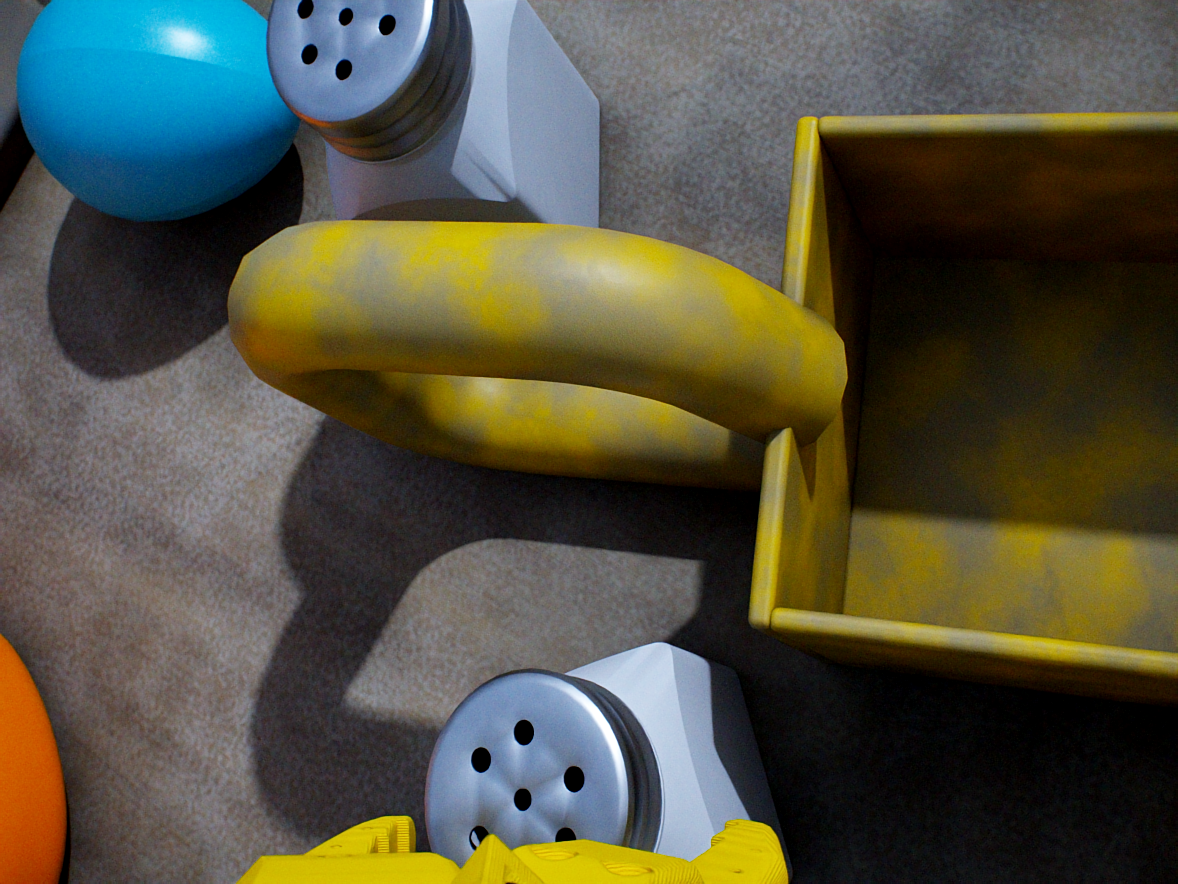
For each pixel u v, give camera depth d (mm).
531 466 348
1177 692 263
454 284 250
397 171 309
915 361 331
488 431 343
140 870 383
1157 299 315
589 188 361
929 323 331
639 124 370
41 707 391
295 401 392
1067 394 318
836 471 313
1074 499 313
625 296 243
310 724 373
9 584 414
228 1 373
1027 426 320
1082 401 316
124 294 418
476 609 363
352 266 258
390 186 312
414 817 359
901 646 258
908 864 317
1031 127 264
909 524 325
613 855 175
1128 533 308
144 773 388
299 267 263
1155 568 305
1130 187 280
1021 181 285
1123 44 331
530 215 324
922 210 307
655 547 349
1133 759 305
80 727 397
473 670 360
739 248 355
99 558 405
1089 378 317
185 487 399
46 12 372
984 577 317
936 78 345
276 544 386
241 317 276
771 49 361
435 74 290
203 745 383
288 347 269
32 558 413
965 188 292
